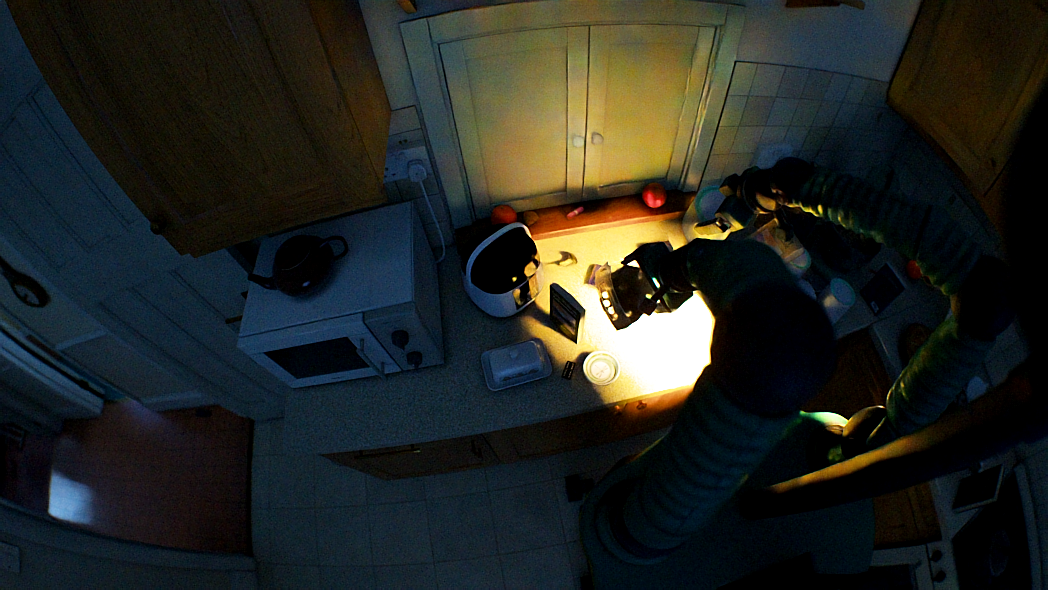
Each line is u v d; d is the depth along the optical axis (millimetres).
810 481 356
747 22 739
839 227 1079
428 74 774
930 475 185
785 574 434
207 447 1819
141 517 1537
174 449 1805
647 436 1760
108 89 329
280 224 693
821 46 781
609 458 1722
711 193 717
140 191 497
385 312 809
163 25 305
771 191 482
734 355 227
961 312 246
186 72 377
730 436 249
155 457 1768
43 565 388
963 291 241
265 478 1729
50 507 1428
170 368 1291
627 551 434
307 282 789
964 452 150
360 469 1335
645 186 1211
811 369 198
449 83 822
